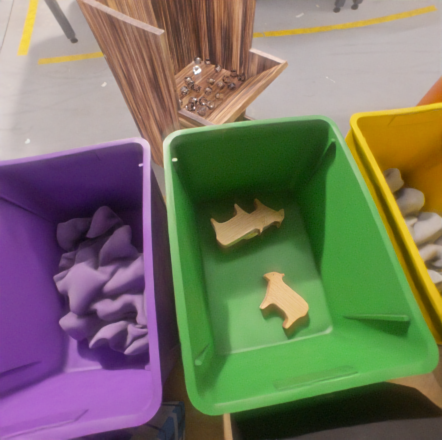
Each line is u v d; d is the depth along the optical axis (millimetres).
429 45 1026
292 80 956
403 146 462
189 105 542
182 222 353
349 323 386
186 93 584
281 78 961
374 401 281
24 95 973
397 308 275
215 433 386
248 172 485
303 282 481
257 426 271
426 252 433
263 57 528
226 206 550
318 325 447
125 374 371
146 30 321
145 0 436
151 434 311
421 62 986
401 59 1000
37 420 242
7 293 348
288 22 1137
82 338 423
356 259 351
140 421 222
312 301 465
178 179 386
